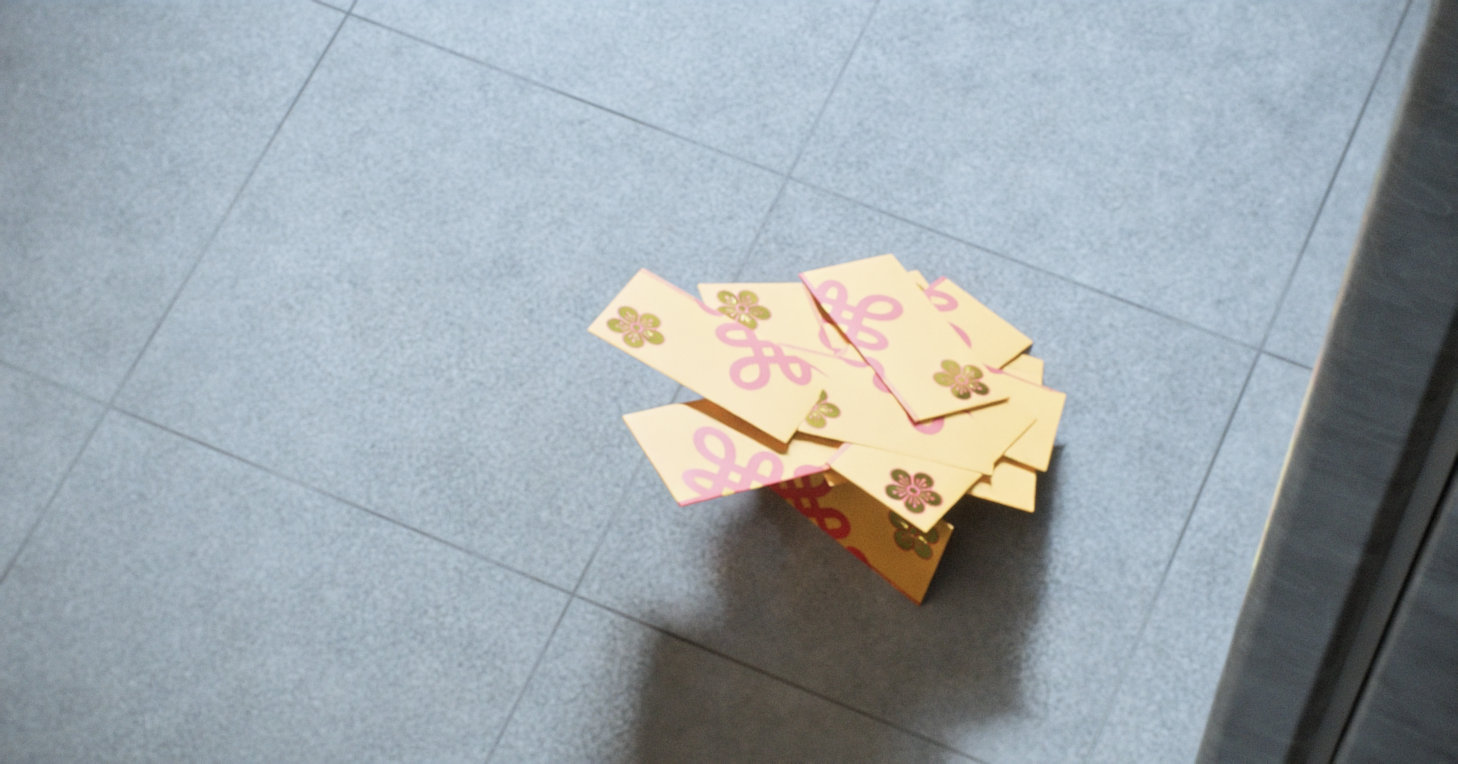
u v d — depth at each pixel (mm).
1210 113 2443
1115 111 2447
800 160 2434
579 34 2496
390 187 2432
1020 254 2388
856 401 2242
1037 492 2292
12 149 2458
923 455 2220
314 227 2417
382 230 2414
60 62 2496
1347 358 1141
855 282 2340
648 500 2298
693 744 2206
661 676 2231
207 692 2236
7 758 2217
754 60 2479
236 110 2470
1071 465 2302
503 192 2428
